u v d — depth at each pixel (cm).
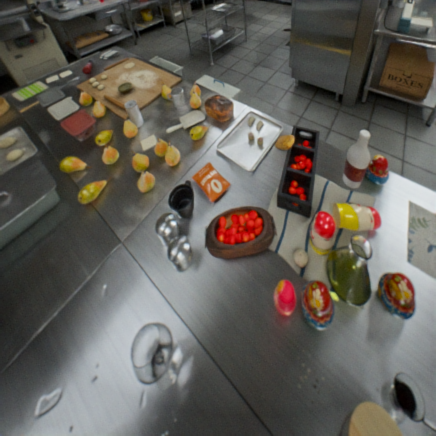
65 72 179.2
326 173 99.6
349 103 239.8
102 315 65.8
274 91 269.5
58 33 348.2
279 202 86.7
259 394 53.8
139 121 125.4
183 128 125.0
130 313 65.9
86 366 58.3
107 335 62.6
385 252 75.5
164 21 450.9
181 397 53.9
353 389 53.8
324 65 237.6
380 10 226.3
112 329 63.5
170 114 134.6
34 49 278.7
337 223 79.9
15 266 76.3
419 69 212.9
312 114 235.3
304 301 61.6
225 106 126.3
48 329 63.9
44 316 66.1
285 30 416.3
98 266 75.4
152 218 87.1
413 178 174.1
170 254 70.6
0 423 52.0
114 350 60.3
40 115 138.5
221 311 65.5
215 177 96.5
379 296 64.3
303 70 255.9
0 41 241.0
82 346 61.1
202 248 78.4
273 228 77.7
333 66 232.1
